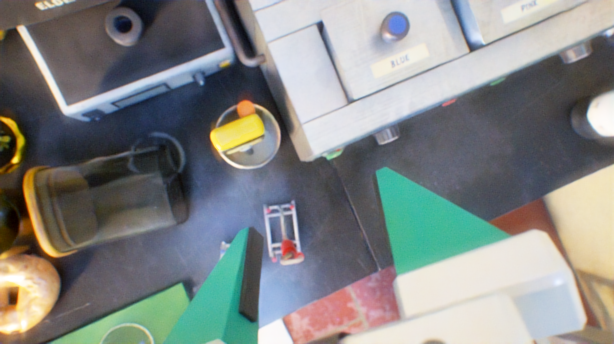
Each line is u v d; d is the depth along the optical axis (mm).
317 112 397
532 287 74
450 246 89
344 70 373
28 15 329
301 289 571
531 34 423
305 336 1436
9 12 320
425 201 103
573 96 620
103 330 535
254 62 439
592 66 623
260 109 442
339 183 577
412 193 108
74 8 339
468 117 600
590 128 590
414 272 86
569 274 72
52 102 531
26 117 528
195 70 503
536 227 1541
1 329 507
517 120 609
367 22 375
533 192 613
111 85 479
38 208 434
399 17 354
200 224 554
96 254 538
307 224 572
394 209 107
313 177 572
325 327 1445
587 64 622
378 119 404
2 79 525
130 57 482
